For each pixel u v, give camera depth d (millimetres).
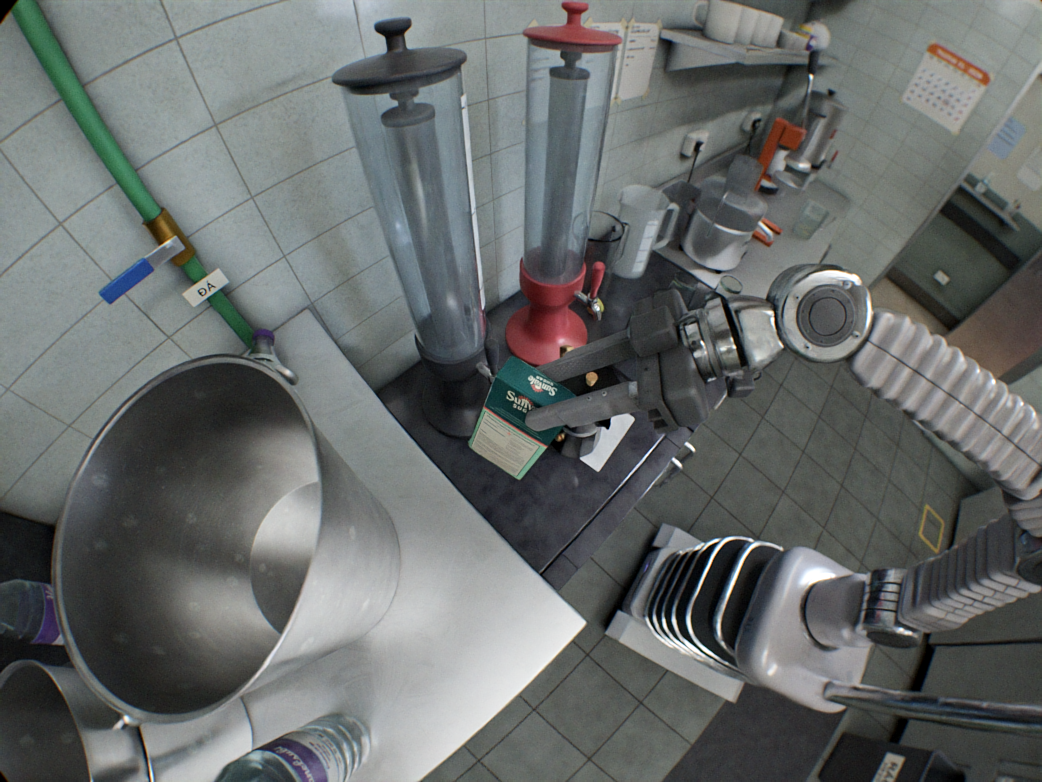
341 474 229
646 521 1540
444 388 715
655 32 615
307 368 473
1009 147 1212
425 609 333
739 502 1579
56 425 287
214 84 246
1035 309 1445
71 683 119
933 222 1986
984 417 174
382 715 277
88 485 173
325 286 536
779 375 1955
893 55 873
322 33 285
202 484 279
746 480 1633
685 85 837
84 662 111
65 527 148
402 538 368
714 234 945
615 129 783
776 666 571
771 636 604
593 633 1307
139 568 200
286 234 431
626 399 311
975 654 830
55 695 133
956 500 1529
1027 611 704
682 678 1205
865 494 1580
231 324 420
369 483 396
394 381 816
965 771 526
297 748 183
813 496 1585
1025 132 1065
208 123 268
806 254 1141
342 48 313
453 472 714
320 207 443
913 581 389
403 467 408
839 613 534
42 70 115
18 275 187
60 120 153
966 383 176
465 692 294
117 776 102
